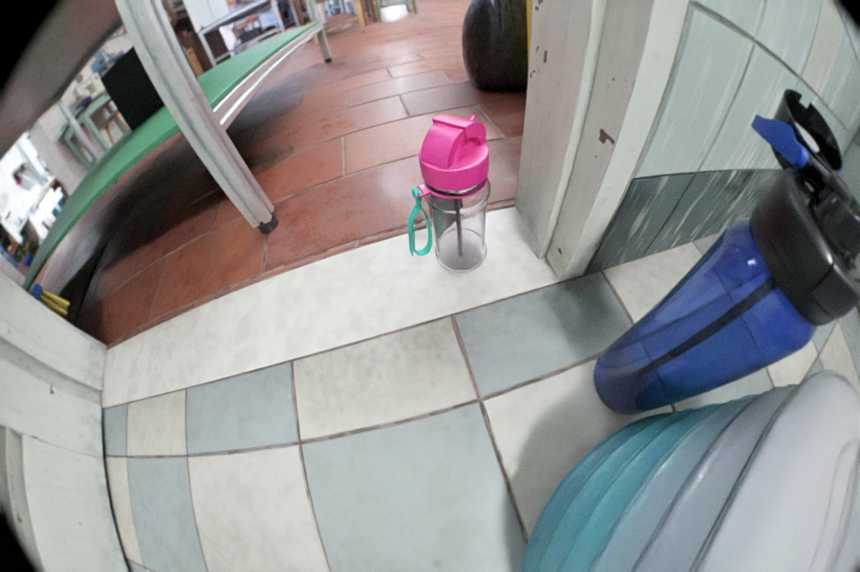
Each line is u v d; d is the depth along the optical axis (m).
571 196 0.249
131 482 0.215
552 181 0.252
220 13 2.327
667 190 0.221
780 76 0.089
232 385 0.296
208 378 0.303
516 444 0.250
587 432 0.247
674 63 0.107
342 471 0.246
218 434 0.265
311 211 0.433
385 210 0.414
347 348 0.312
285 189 0.477
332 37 1.591
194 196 0.542
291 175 0.500
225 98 0.271
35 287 0.156
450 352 0.301
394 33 1.258
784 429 0.060
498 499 0.226
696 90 0.122
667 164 0.188
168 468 0.237
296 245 0.398
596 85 0.154
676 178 0.207
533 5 0.161
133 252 0.484
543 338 0.299
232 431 0.267
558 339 0.297
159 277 0.415
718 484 0.078
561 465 0.235
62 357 0.206
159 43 0.118
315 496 0.233
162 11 0.095
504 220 0.386
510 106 0.565
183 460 0.245
